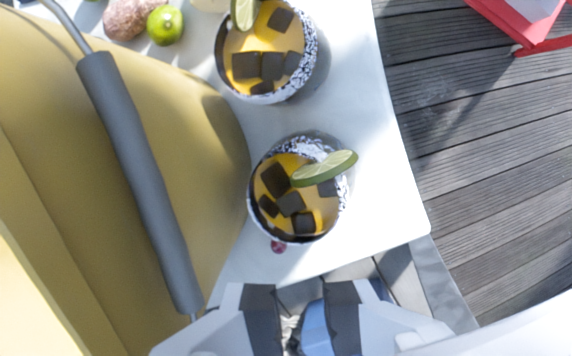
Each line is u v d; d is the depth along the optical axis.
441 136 0.835
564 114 1.082
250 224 0.201
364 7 0.244
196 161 0.100
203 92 0.137
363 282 0.068
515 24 0.752
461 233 0.914
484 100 0.896
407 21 0.727
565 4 1.016
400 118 0.760
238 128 0.182
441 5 0.772
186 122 0.098
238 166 0.166
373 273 0.525
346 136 0.254
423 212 0.313
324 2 0.220
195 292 0.054
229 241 0.138
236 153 0.166
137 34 0.098
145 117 0.058
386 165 0.280
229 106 0.179
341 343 0.052
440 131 0.832
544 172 1.069
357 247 0.270
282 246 0.210
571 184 1.157
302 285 0.437
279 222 0.162
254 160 0.202
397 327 0.053
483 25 0.855
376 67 0.261
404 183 0.293
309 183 0.136
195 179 0.095
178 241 0.052
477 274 0.969
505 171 0.983
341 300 0.056
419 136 0.798
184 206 0.078
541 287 1.159
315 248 0.243
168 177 0.069
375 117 0.268
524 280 1.097
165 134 0.073
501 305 1.052
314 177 0.138
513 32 0.772
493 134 0.937
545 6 0.680
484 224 0.958
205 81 0.157
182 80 0.110
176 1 0.122
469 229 0.928
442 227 0.873
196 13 0.141
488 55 0.880
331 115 0.243
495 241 0.993
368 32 0.251
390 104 0.278
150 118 0.062
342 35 0.236
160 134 0.068
